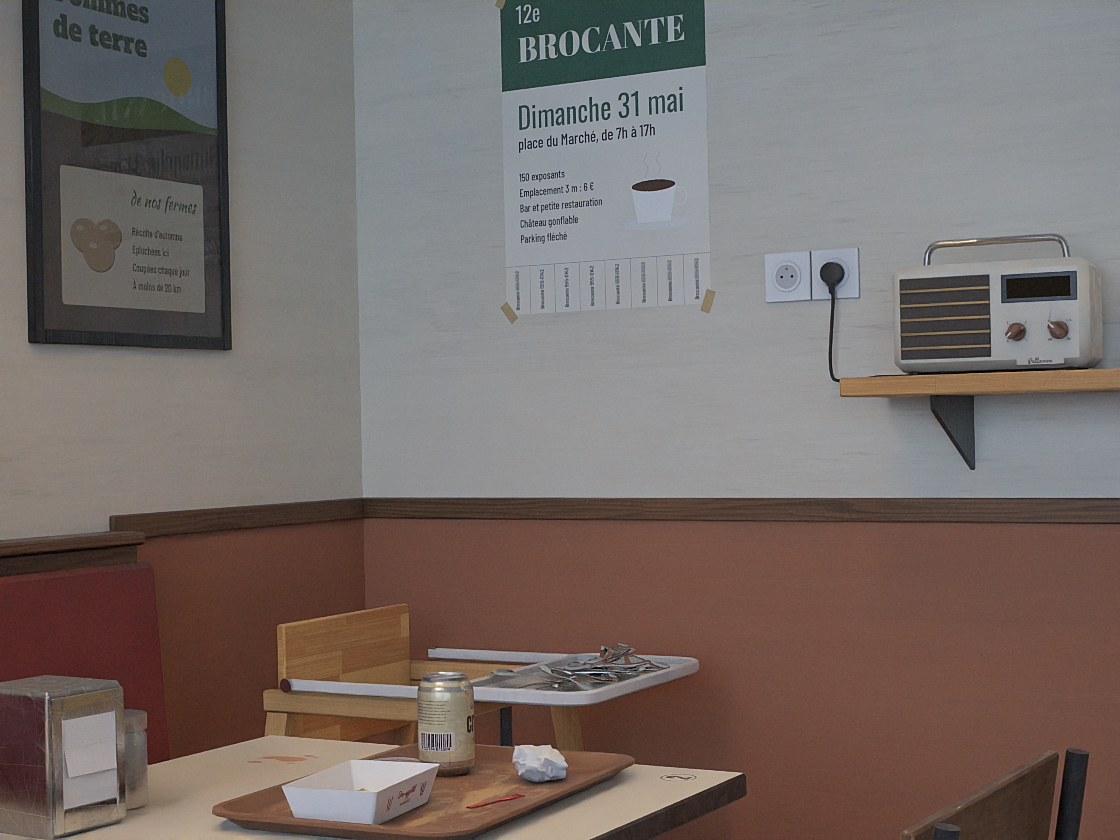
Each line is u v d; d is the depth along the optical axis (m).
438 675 2.188
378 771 2.026
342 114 3.558
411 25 3.523
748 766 3.176
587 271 3.330
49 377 2.887
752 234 3.166
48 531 2.878
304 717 3.046
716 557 3.204
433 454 3.505
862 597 3.068
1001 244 2.945
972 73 2.967
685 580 3.235
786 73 3.131
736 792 2.118
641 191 3.273
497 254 3.429
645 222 3.269
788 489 3.136
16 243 2.833
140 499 3.057
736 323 3.183
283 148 3.401
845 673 3.085
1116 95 2.851
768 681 3.156
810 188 3.111
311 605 3.443
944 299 2.808
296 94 3.437
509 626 3.420
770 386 3.151
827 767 3.102
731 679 3.191
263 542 3.327
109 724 1.919
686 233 3.229
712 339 3.206
